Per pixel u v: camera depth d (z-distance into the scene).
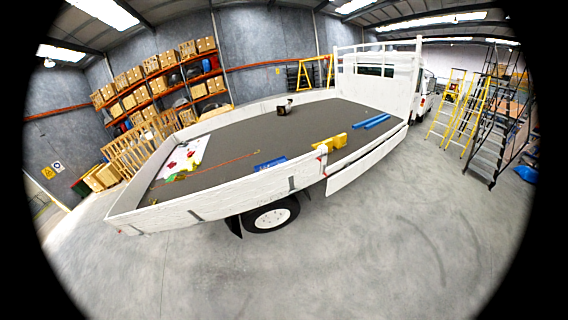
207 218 0.737
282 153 1.256
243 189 0.707
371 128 1.400
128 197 0.661
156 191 0.943
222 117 2.261
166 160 1.544
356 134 1.335
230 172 1.117
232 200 0.719
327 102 2.655
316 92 2.772
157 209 0.519
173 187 0.992
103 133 3.693
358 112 1.933
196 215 0.661
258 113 2.519
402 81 1.283
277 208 1.129
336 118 1.809
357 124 1.445
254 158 1.255
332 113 2.013
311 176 0.891
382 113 1.793
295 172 0.803
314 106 2.480
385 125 1.412
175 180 1.076
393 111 1.659
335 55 2.393
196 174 1.147
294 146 1.330
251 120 2.297
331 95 2.968
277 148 1.347
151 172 1.151
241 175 1.064
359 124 1.438
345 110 2.080
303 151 1.229
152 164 1.215
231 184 0.656
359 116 1.778
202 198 0.620
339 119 1.763
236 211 0.804
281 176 0.771
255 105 2.412
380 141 1.207
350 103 2.445
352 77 2.291
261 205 0.920
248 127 2.014
